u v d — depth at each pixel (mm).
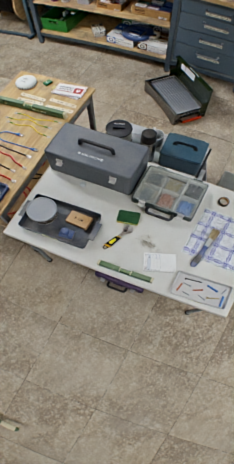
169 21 2243
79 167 1461
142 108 2590
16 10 2599
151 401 1917
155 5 2224
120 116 2565
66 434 1851
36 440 1836
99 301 2118
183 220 1521
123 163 1408
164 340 2037
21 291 2140
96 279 2163
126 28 2547
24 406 1907
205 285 1423
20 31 2950
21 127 1623
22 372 1976
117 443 1832
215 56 2354
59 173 1602
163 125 2535
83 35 2674
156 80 2536
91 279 2163
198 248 1478
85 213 1530
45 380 1961
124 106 2598
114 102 2612
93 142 1392
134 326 2067
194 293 1413
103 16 2770
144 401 1917
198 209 1538
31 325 2071
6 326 2069
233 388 1932
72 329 2063
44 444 1828
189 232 1503
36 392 1937
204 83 2257
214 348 2016
